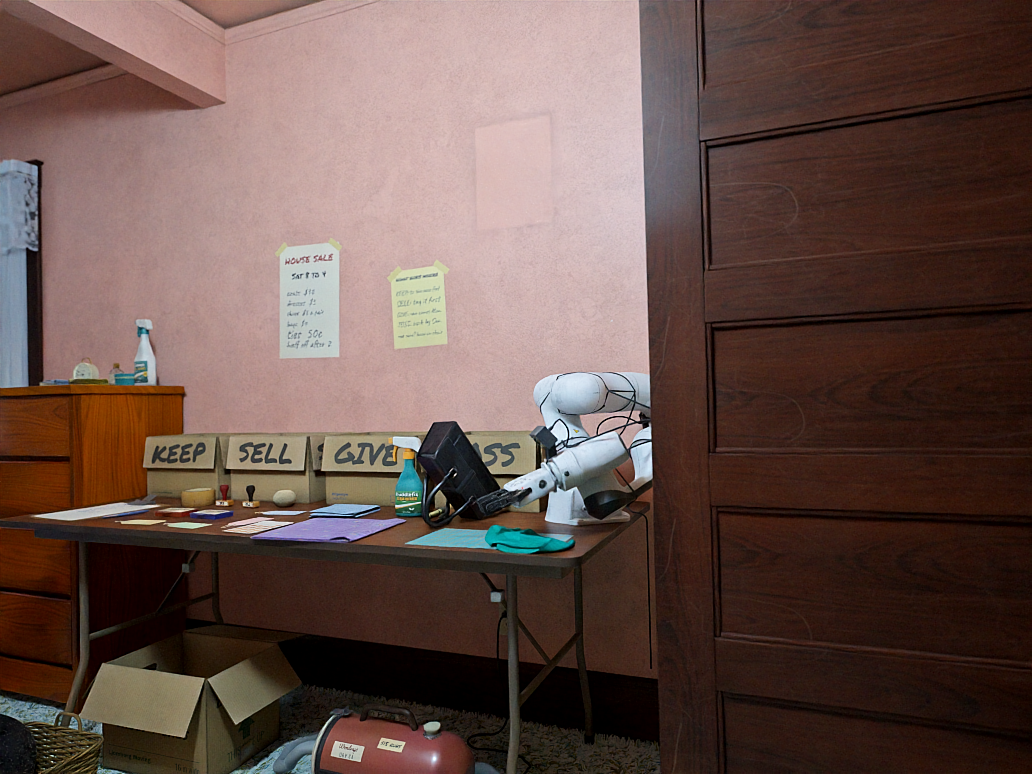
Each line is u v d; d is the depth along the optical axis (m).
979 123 1.150
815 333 1.244
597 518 1.596
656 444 1.338
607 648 2.129
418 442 1.893
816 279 1.232
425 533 1.641
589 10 2.165
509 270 2.263
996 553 1.137
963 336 1.157
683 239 1.321
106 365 2.980
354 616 2.485
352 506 2.007
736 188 1.297
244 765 1.999
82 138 3.047
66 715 1.851
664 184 1.336
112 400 2.490
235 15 2.637
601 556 2.139
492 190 2.288
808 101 1.239
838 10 1.233
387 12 2.449
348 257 2.505
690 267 1.316
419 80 2.397
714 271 1.300
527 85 2.243
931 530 1.173
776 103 1.260
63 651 2.364
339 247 2.517
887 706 1.185
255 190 2.672
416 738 1.679
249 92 2.687
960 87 1.151
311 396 2.564
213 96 2.671
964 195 1.158
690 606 1.312
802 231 1.253
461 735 2.136
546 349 2.212
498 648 2.167
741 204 1.293
